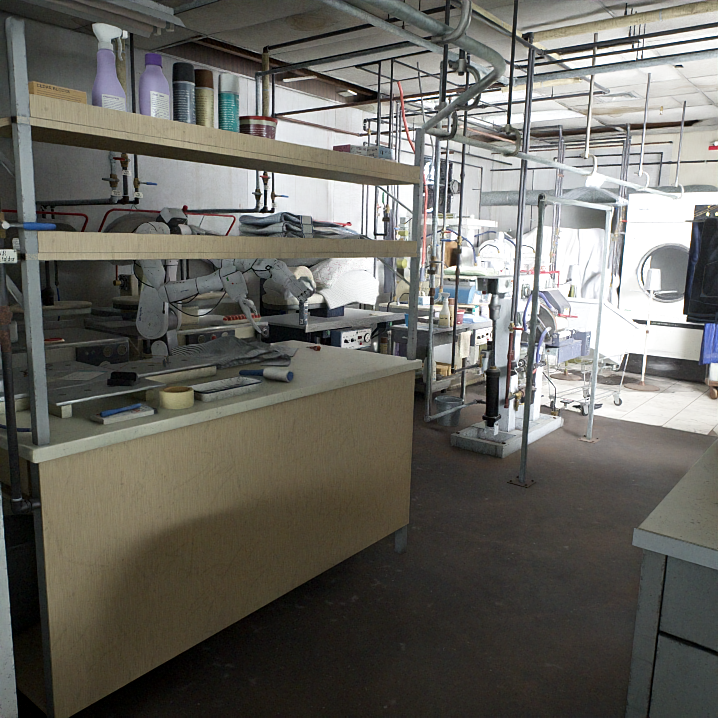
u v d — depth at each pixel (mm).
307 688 2089
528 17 4024
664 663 1229
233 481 2103
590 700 2071
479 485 3877
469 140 3214
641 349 7246
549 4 3835
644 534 1190
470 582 2765
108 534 1767
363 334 5572
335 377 2452
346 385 2465
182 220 3251
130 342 4295
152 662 1941
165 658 1978
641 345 7241
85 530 1712
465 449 4546
